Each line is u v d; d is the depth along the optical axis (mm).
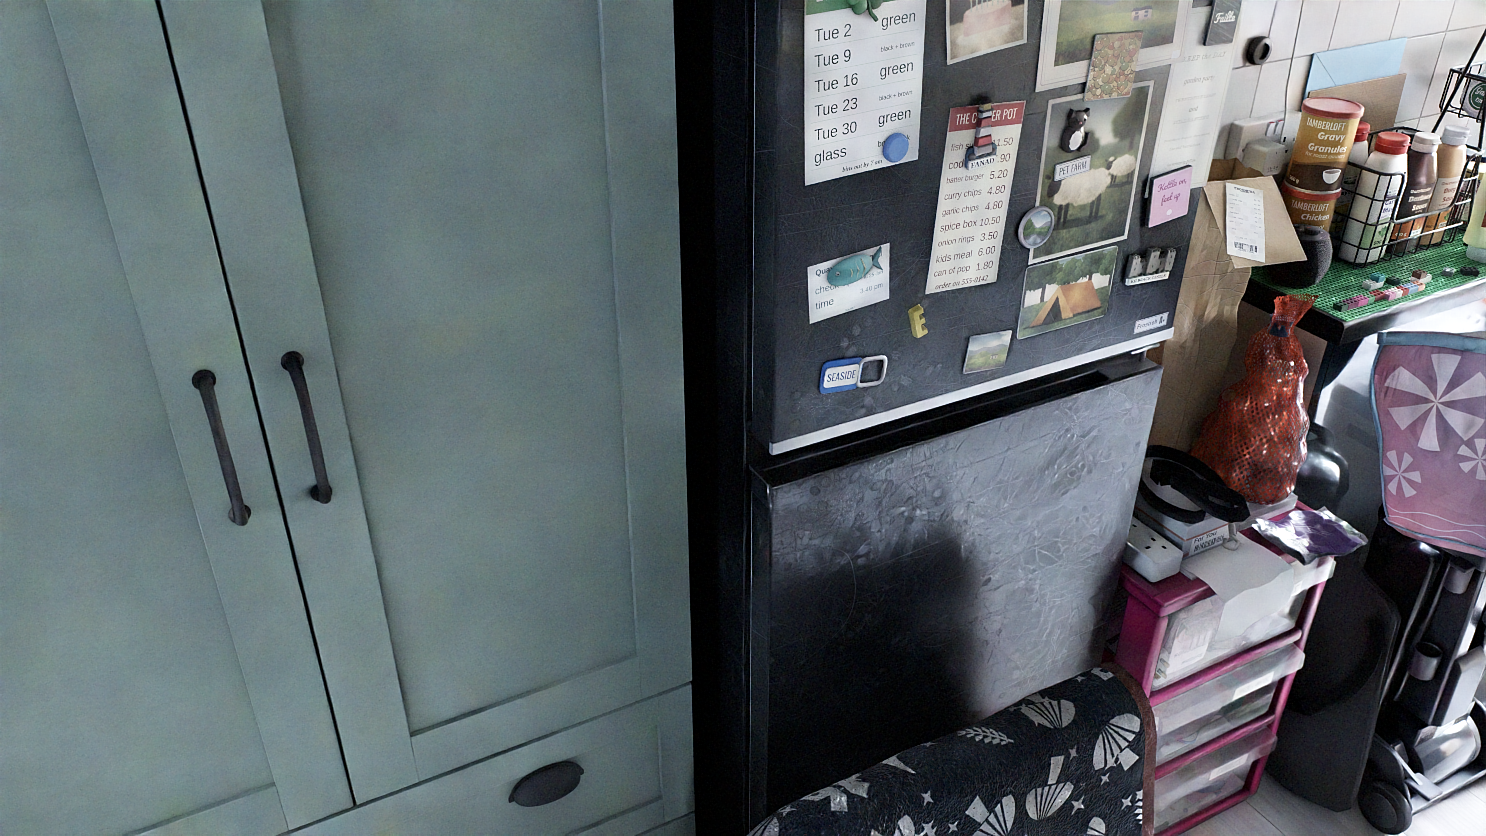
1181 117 1351
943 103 1180
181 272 1020
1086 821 1491
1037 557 1615
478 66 1069
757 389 1283
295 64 995
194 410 1082
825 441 1409
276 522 1173
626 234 1212
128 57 927
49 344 1004
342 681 1301
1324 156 1872
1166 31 1277
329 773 1351
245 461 1128
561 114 1128
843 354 1272
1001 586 1606
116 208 972
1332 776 2074
